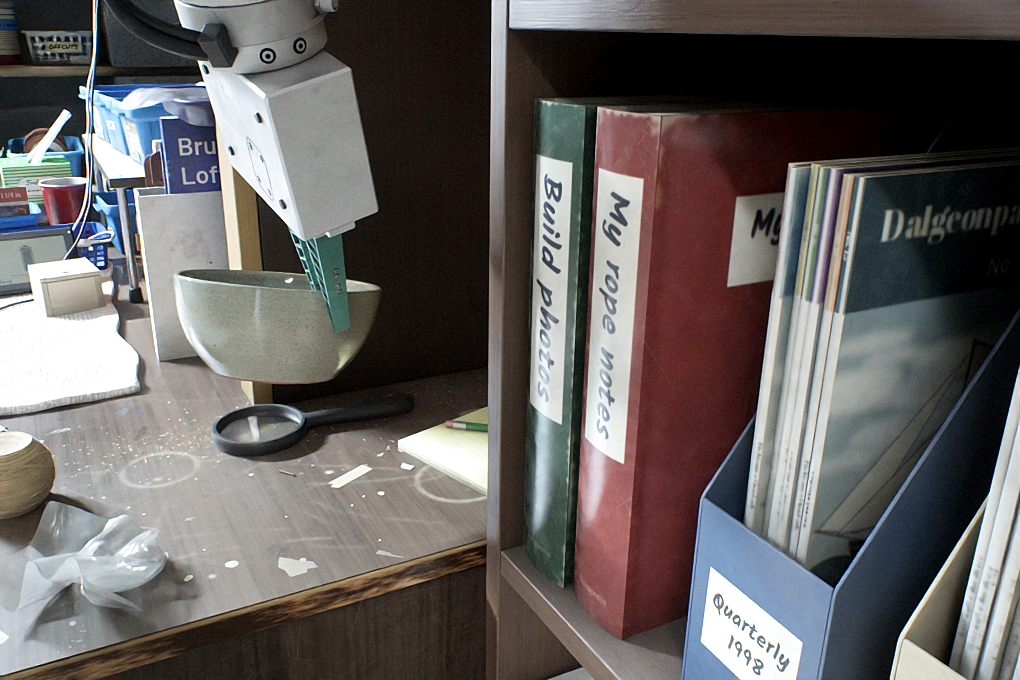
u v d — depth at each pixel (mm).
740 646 407
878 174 340
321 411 812
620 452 465
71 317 1088
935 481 355
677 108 461
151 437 788
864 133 464
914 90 585
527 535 571
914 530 359
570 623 512
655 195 410
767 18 307
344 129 463
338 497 693
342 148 468
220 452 763
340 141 465
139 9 416
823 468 375
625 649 492
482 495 700
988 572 303
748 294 460
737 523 396
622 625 495
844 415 370
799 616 369
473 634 681
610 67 507
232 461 747
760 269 459
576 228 466
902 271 358
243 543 630
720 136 418
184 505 678
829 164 351
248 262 799
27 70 1806
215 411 843
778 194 448
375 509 677
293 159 455
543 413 523
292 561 610
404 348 905
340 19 771
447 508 680
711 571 418
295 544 630
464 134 862
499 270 519
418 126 837
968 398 347
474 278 919
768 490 404
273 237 803
